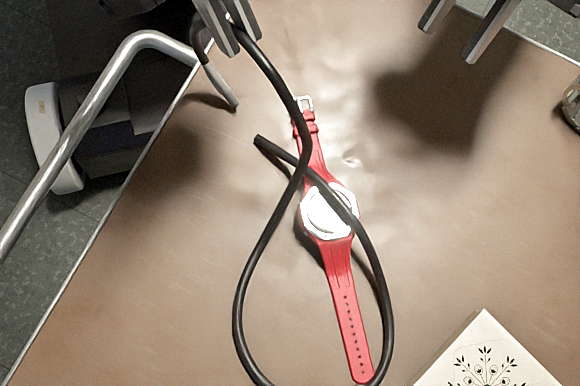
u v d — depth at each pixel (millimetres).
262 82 597
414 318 554
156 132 579
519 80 615
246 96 592
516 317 560
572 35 1476
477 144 596
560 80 618
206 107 587
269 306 548
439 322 554
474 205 582
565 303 566
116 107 1137
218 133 582
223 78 595
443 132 597
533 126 605
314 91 598
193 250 555
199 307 544
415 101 603
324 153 584
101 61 1201
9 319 1242
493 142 598
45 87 1177
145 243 554
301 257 560
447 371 514
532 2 1490
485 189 586
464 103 605
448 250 570
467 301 560
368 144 589
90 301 539
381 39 616
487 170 591
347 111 596
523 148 599
